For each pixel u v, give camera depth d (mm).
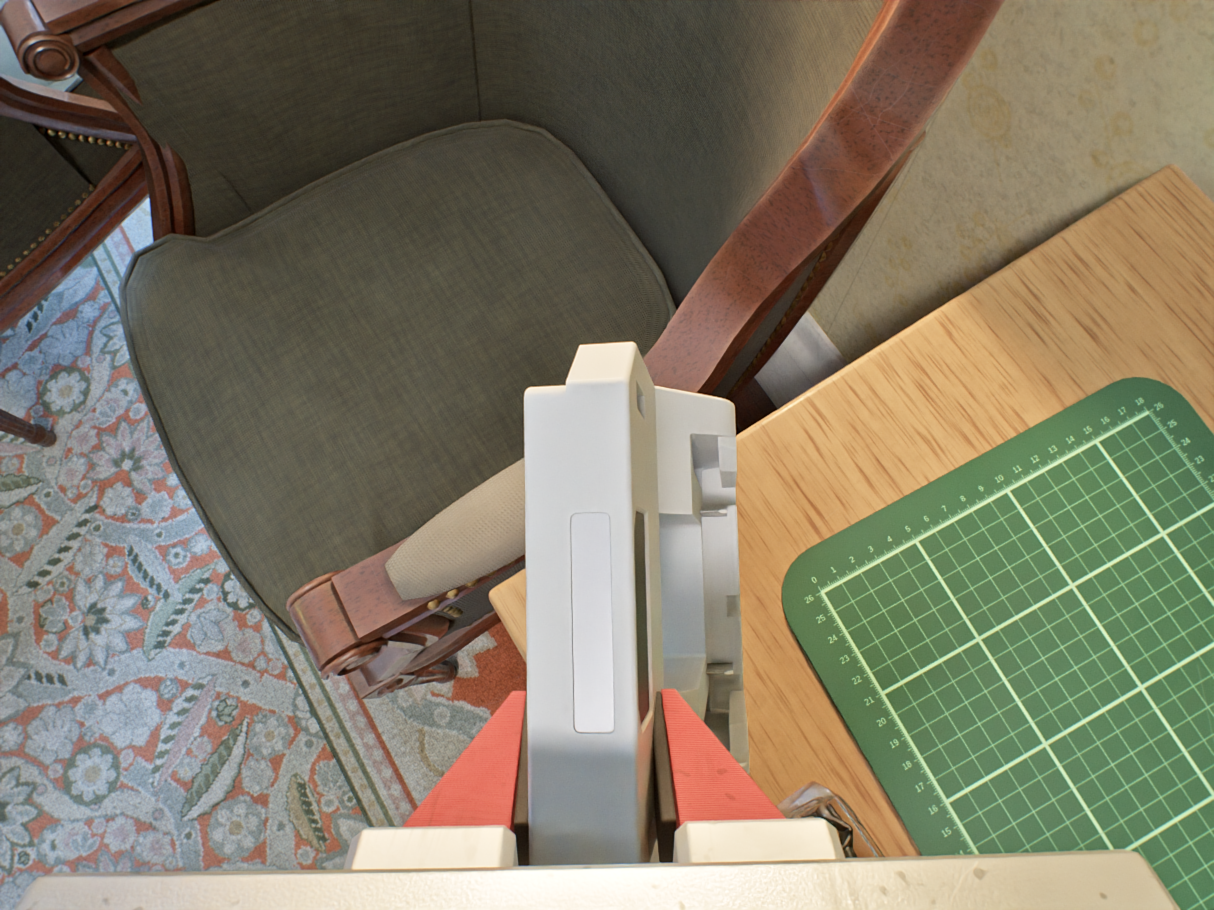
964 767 334
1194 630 344
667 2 587
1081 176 493
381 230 792
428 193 806
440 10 738
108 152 945
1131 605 348
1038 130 503
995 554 357
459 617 633
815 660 349
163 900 70
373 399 740
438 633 598
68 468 1209
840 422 380
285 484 729
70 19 622
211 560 1158
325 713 1092
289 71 748
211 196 837
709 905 70
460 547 476
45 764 1093
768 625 357
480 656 1101
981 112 537
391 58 770
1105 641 345
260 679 1108
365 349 753
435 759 1068
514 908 70
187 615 1138
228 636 1127
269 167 824
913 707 342
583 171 831
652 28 622
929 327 391
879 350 389
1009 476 366
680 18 581
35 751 1098
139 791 1077
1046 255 397
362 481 723
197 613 1138
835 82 432
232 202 856
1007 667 344
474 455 735
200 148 783
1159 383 374
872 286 792
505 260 778
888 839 331
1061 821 327
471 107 857
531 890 71
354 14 726
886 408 381
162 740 1093
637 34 644
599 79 735
